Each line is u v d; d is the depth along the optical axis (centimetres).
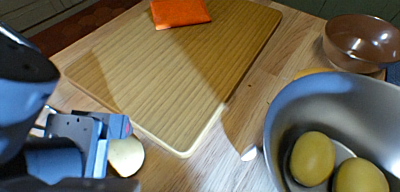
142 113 33.2
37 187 11.3
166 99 34.8
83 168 17.4
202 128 31.6
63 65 43.2
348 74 28.0
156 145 32.8
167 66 39.2
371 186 24.3
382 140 28.5
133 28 46.0
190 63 39.6
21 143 12.3
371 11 125.0
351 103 29.4
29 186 11.5
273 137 25.9
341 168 27.2
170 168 30.6
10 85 9.4
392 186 27.1
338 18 41.8
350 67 37.1
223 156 31.6
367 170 25.6
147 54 41.1
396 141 27.4
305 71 35.8
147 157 31.6
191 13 47.4
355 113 29.7
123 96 35.2
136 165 28.1
